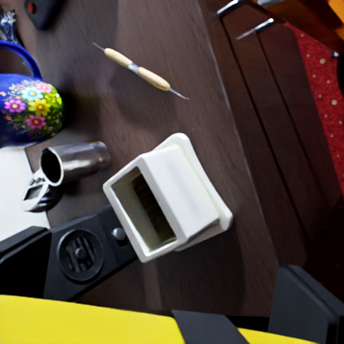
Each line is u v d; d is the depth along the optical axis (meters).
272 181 0.402
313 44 0.751
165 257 0.420
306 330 0.092
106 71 0.410
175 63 0.348
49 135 0.443
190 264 0.397
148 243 0.345
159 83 0.353
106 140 0.438
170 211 0.302
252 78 0.430
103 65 0.411
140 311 0.697
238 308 0.369
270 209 0.376
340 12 0.542
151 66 0.368
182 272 0.408
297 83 0.626
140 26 0.365
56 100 0.436
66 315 0.051
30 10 0.440
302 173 0.513
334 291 0.845
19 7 0.484
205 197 0.345
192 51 0.333
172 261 0.414
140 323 0.052
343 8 0.539
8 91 0.387
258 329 0.888
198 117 0.346
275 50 0.553
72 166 0.387
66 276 0.351
